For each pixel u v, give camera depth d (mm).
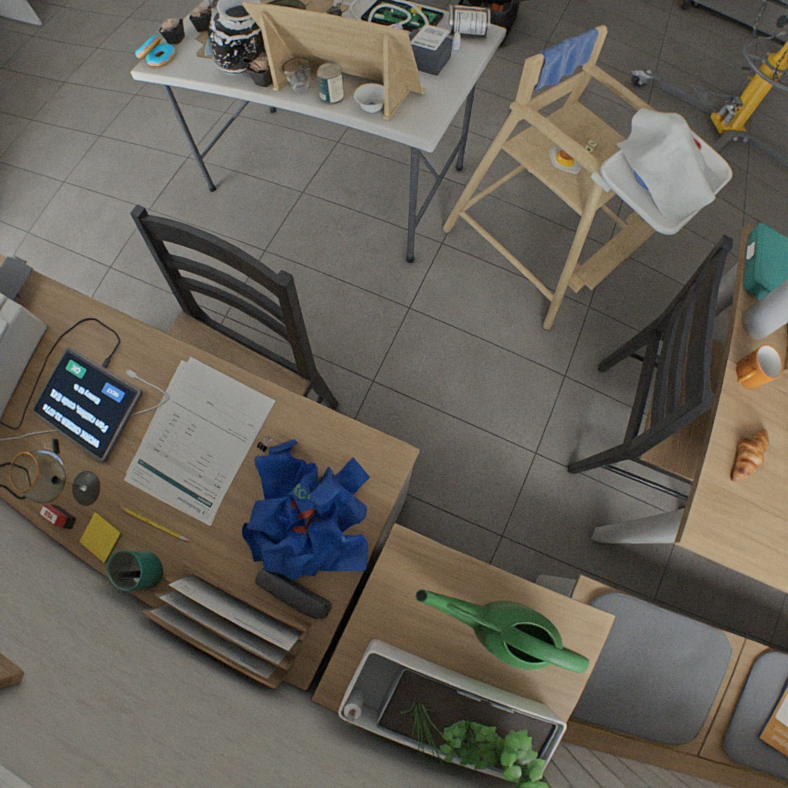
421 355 1900
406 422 1839
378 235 2021
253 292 1156
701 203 1169
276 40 1160
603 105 2248
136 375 1074
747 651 1221
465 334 1922
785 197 2160
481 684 868
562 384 1881
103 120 2213
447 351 1905
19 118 2248
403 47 1050
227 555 988
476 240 2022
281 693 858
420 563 953
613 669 1183
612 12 2488
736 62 2431
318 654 945
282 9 1010
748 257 1152
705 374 959
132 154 2143
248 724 663
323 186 2080
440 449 1818
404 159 2120
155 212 2053
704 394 936
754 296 1154
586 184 1450
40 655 515
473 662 908
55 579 783
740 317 1145
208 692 706
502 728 783
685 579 1707
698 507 1030
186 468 1027
